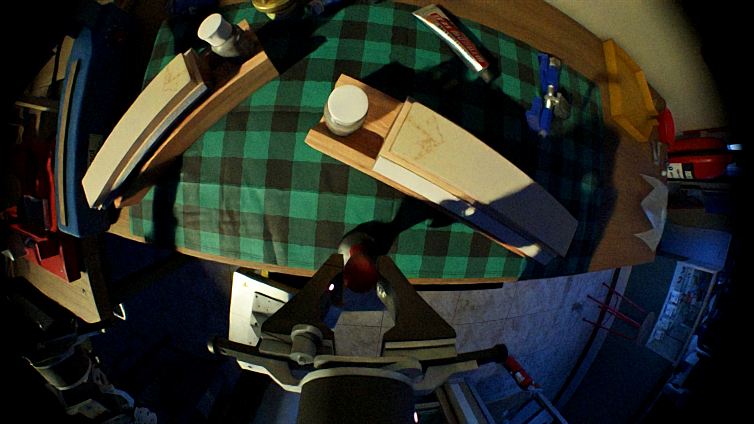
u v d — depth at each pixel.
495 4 0.212
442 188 0.170
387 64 0.216
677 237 1.204
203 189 0.218
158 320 1.139
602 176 0.252
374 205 0.233
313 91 0.215
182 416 0.616
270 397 1.044
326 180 0.227
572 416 1.203
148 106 0.132
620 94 0.237
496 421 1.104
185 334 1.164
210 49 0.161
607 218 0.264
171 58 0.192
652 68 0.204
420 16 0.199
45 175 0.148
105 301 0.247
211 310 1.154
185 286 1.125
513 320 1.302
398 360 0.092
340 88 0.131
